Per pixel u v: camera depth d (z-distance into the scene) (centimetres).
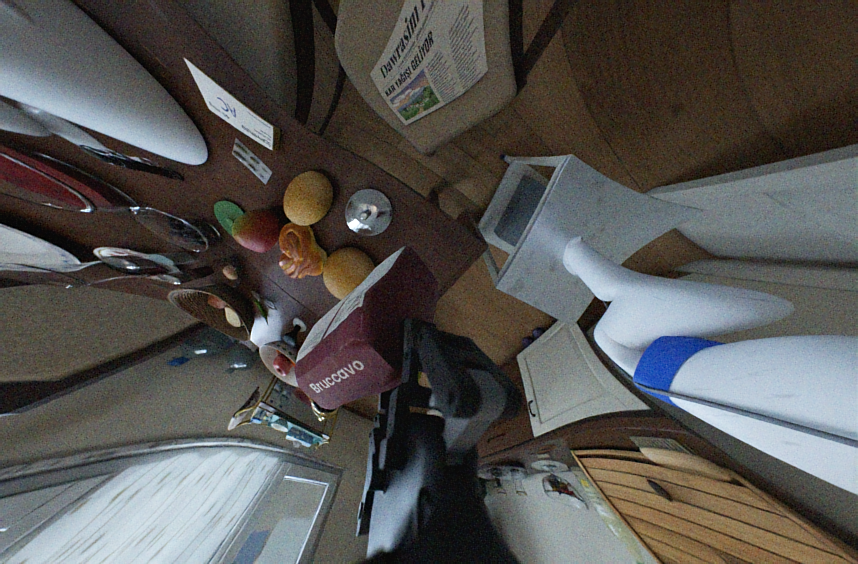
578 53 76.9
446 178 109.1
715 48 80.1
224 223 47.4
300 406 190.7
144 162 40.1
